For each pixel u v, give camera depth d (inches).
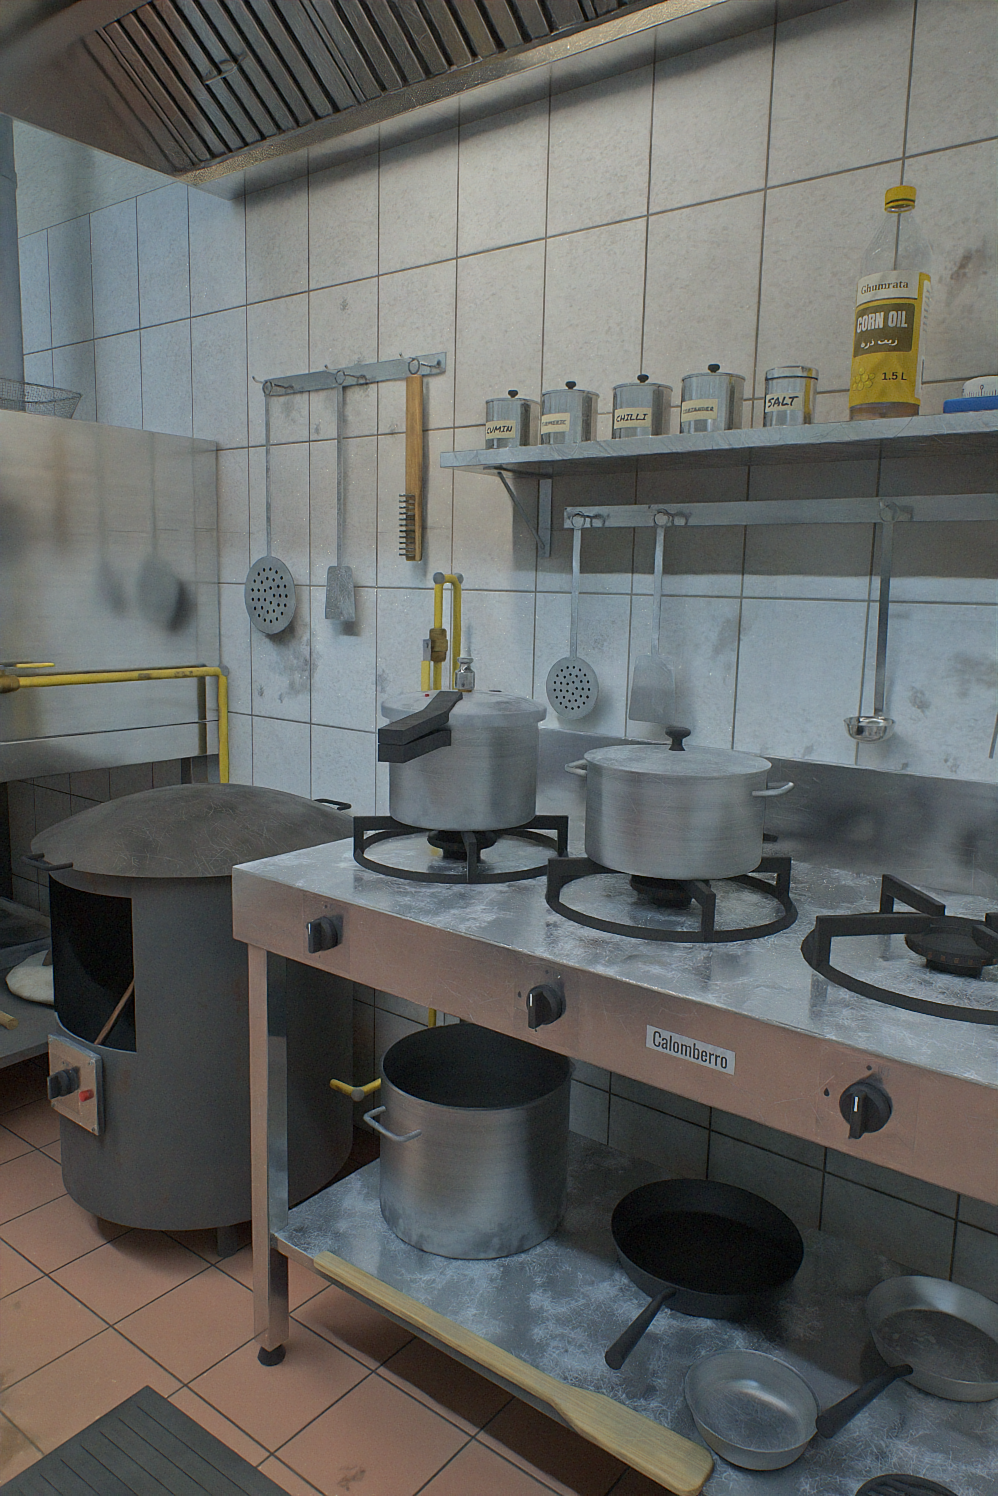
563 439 64.04
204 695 94.80
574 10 61.80
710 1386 49.84
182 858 66.70
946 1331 55.09
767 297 61.19
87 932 81.13
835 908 53.70
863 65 56.56
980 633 56.05
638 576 68.48
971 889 56.64
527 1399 50.88
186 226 92.62
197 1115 69.10
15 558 79.60
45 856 68.93
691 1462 45.93
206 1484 54.86
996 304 53.86
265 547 90.80
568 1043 45.44
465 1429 59.13
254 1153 61.77
